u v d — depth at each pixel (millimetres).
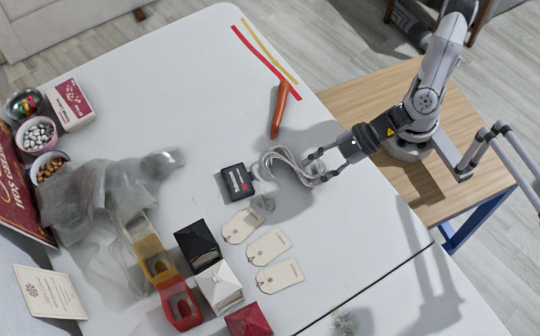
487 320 938
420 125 1127
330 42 2279
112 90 1227
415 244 1020
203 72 1249
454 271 990
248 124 1170
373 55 2239
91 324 947
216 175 1105
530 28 2339
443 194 1185
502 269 1741
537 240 1792
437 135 1162
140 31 2335
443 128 1278
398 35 2301
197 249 915
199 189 1089
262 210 1063
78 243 1030
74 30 2302
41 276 905
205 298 965
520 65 2215
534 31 2330
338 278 989
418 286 977
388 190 1082
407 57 2233
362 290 982
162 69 1257
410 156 1200
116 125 1175
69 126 1139
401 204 1065
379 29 2320
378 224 1044
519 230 1814
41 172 1083
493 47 2269
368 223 1045
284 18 2358
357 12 2377
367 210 1060
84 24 2307
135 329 943
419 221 1045
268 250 1017
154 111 1193
